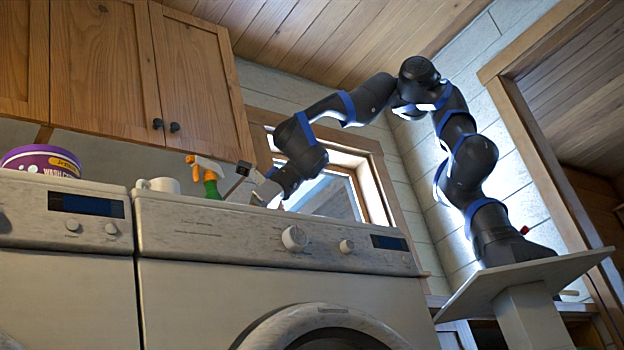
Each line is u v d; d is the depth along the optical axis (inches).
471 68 113.10
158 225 36.86
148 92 71.28
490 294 52.16
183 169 73.14
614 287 86.09
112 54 71.55
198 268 37.50
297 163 62.54
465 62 114.56
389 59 119.62
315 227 45.78
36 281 30.78
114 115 66.44
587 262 49.97
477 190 59.15
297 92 114.86
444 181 59.81
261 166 95.24
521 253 52.29
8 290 29.68
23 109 59.20
